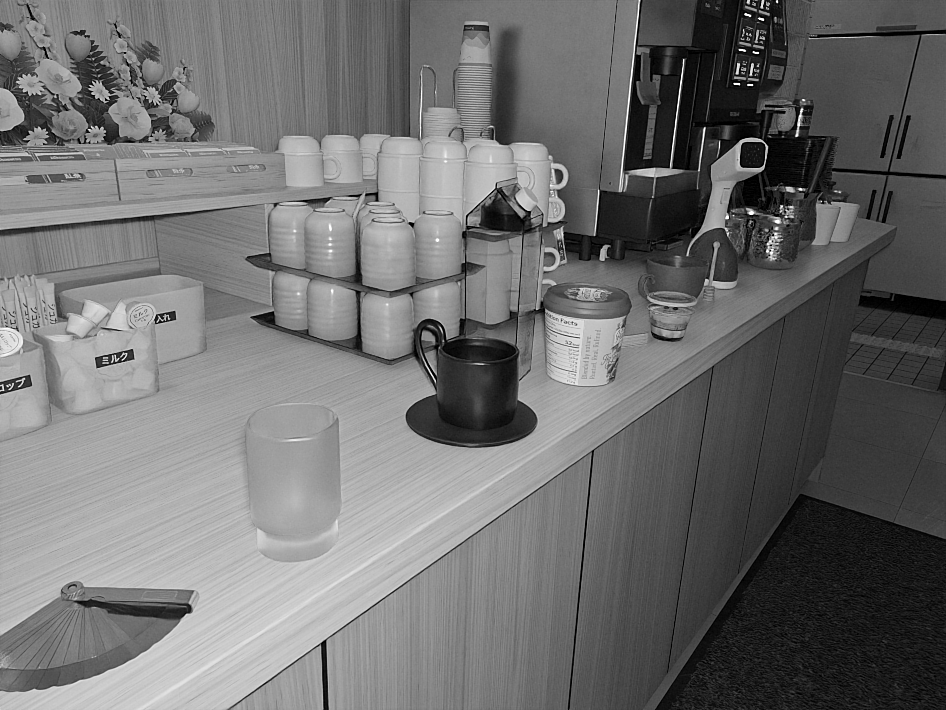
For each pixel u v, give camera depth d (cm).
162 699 44.7
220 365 97.5
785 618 181.8
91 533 60.3
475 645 81.3
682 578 142.5
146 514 63.2
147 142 125.4
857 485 248.1
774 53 206.0
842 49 444.7
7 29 120.1
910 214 444.6
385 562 59.4
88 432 77.6
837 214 195.4
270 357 101.1
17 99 114.2
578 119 160.9
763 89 209.2
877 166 448.6
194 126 135.7
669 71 157.7
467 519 68.0
